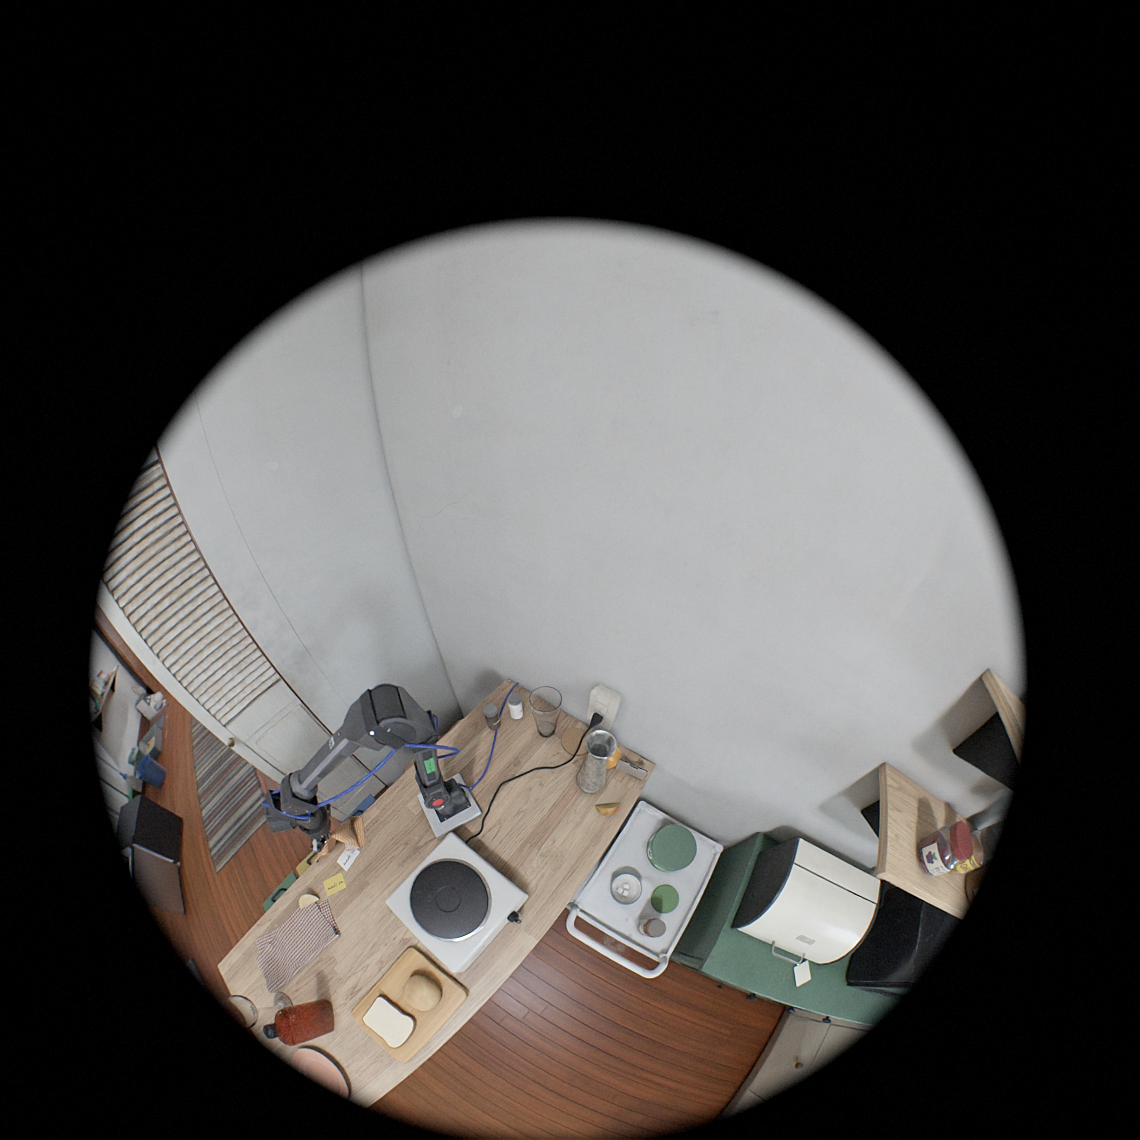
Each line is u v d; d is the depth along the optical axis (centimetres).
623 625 59.7
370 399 51.9
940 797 27.4
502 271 19.3
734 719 55.9
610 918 72.3
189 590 45.3
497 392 38.8
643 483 38.6
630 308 19.6
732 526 34.9
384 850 63.1
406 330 33.3
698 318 17.1
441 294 24.8
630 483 39.8
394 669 114.0
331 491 60.4
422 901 50.9
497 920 50.6
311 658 79.7
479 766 81.5
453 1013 37.6
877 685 31.5
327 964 39.8
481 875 56.9
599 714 77.2
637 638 59.5
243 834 122.9
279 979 31.8
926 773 29.1
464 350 34.1
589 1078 61.1
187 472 24.3
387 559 88.6
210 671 59.6
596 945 62.2
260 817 134.2
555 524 53.3
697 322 17.6
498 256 16.8
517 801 75.0
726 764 65.1
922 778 30.0
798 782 53.1
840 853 54.2
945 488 11.6
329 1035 26.5
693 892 76.0
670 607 50.3
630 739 83.3
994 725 15.0
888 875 22.6
